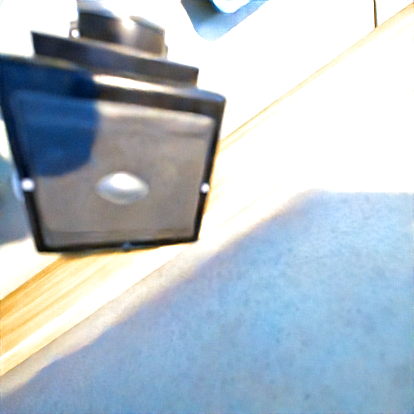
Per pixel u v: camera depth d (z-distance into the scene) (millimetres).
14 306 230
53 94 64
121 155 79
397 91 165
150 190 89
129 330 174
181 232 106
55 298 201
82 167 77
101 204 86
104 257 204
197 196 98
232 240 180
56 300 198
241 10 184
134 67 89
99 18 82
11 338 195
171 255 182
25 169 72
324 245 140
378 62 185
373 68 183
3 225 215
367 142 175
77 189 80
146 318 173
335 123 164
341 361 102
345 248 132
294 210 169
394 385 89
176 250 181
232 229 188
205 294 161
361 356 99
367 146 172
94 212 87
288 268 142
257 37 198
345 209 148
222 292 155
